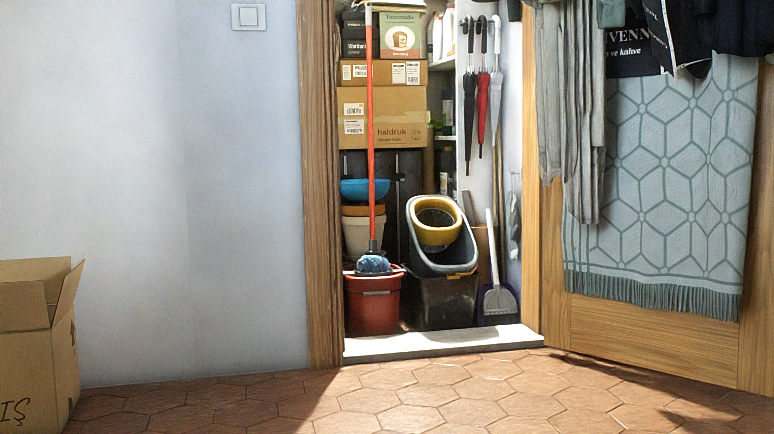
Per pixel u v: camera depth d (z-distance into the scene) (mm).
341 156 2980
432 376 2204
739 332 1933
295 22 2173
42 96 2049
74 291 2016
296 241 2253
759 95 1836
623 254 2150
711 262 1885
